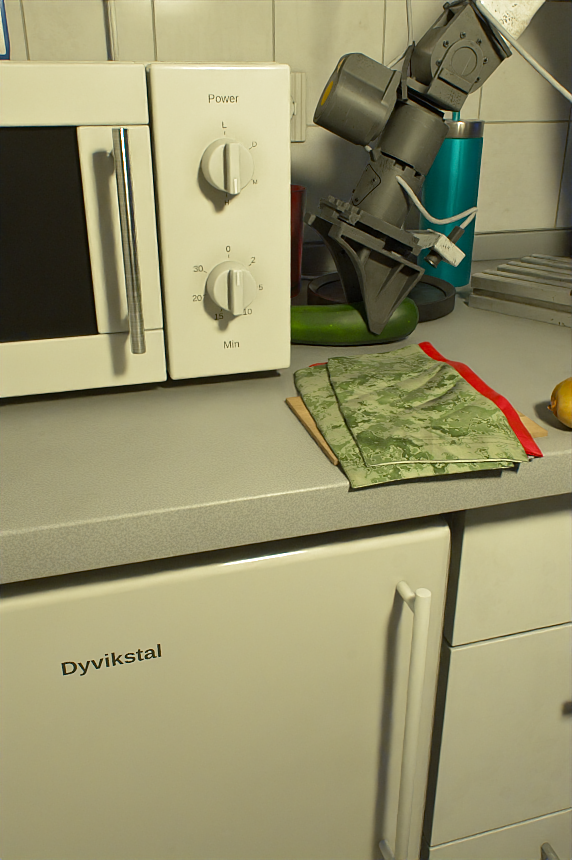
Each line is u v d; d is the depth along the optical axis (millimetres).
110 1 895
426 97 722
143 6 934
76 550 509
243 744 650
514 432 601
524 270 965
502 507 652
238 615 595
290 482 549
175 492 536
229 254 659
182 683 606
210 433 624
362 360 743
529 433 610
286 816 700
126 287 605
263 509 537
